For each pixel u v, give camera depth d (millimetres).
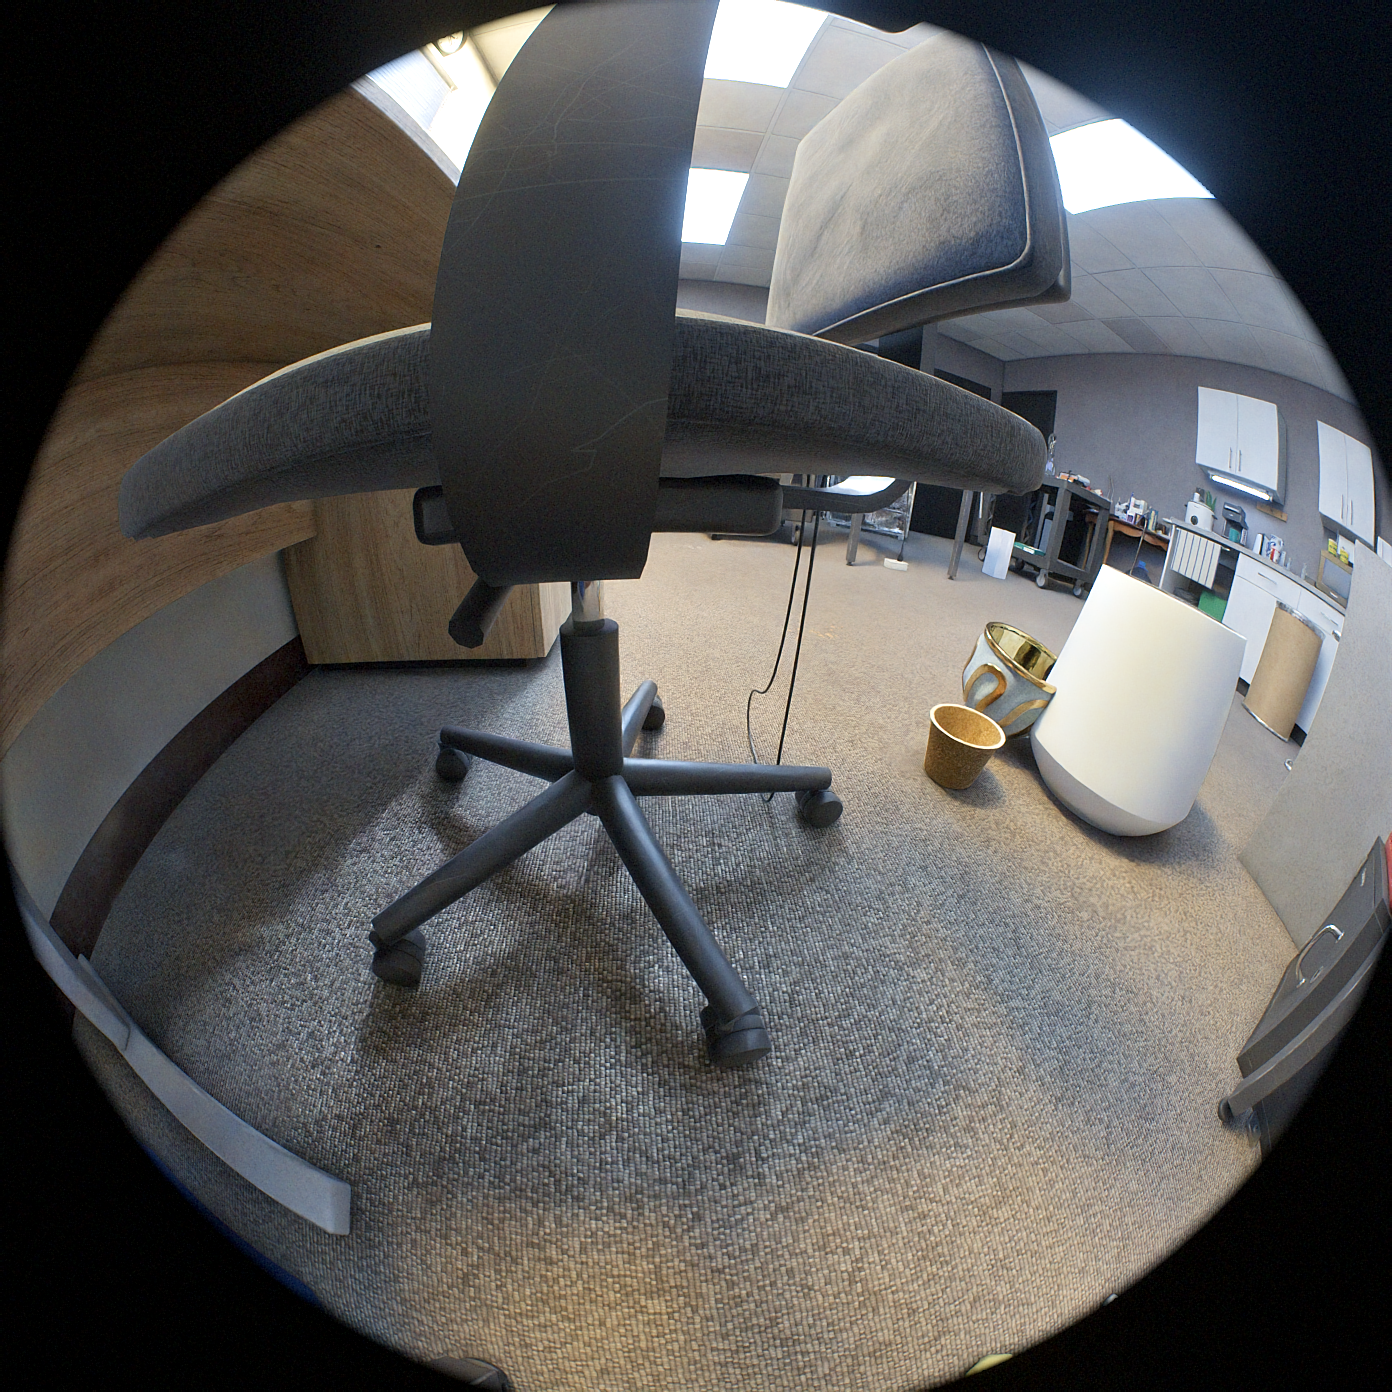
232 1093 111
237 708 563
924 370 274
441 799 532
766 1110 254
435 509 214
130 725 267
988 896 443
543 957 365
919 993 343
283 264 124
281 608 692
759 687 875
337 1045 223
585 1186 184
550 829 393
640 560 96
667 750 675
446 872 330
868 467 164
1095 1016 273
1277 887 268
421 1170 155
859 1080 273
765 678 911
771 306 378
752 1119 247
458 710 727
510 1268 99
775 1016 332
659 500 247
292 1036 207
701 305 3283
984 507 3042
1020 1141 184
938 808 585
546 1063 274
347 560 692
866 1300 82
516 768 481
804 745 709
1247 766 686
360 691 757
